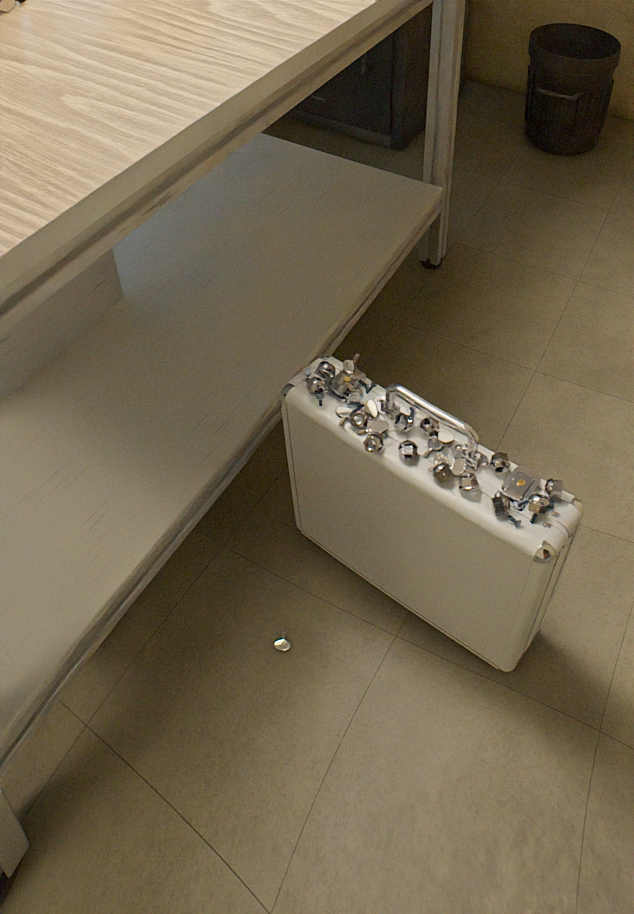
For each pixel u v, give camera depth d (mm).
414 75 2093
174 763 747
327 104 2194
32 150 661
